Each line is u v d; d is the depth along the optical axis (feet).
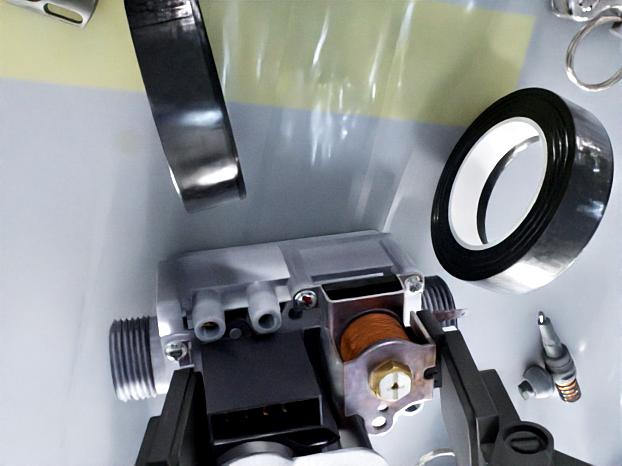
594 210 0.553
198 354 0.624
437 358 0.581
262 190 0.698
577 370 0.913
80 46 0.600
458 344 0.570
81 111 0.624
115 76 0.617
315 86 0.662
